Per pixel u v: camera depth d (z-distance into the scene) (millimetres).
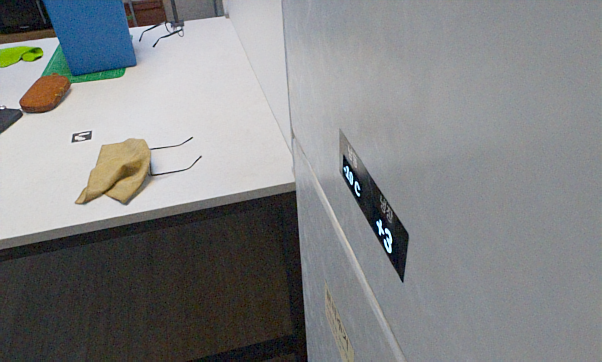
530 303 206
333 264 586
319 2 430
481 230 234
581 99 157
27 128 1422
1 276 2155
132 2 3974
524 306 211
